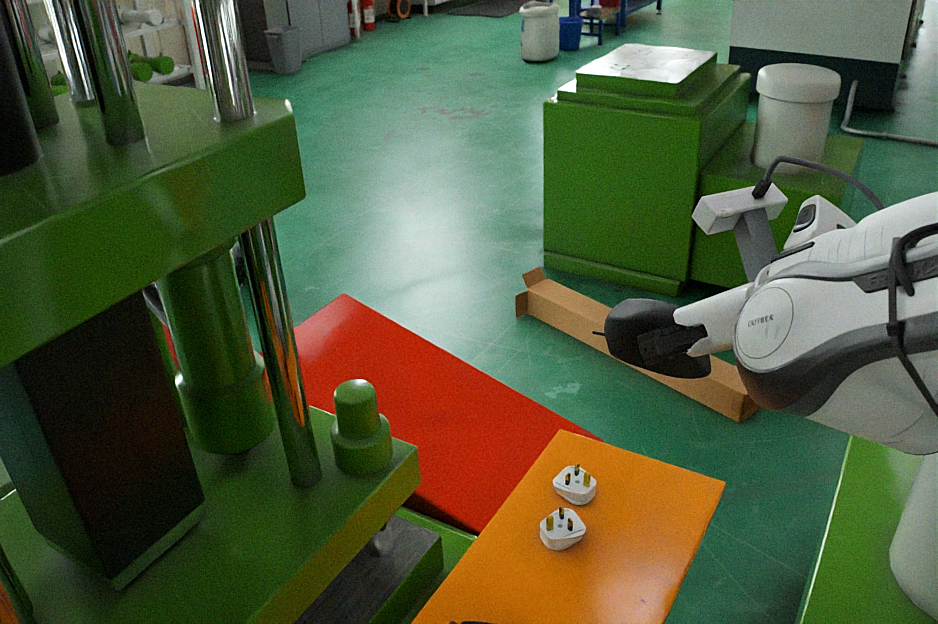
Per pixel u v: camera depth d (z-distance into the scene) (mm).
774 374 471
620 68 2947
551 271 3245
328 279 3270
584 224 3110
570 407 2466
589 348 2746
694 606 1795
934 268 400
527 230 3595
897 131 4641
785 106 2652
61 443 619
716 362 2450
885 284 423
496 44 7056
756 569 1876
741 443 2279
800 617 1186
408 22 8211
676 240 2931
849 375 447
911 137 4441
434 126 5001
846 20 4671
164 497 734
